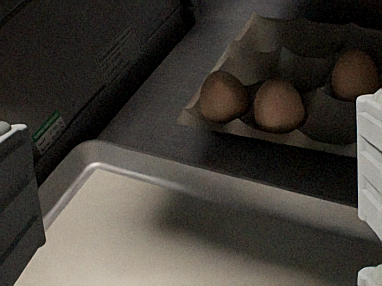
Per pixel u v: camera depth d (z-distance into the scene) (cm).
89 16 57.1
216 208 48.0
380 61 55.9
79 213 50.9
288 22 60.0
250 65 58.2
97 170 54.4
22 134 8.6
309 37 58.6
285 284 41.3
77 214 50.9
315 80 55.1
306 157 50.1
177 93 60.4
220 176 48.3
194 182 49.9
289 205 45.6
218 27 67.7
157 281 44.0
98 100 60.9
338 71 49.5
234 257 44.1
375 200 8.2
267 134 48.8
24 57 51.0
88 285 45.1
